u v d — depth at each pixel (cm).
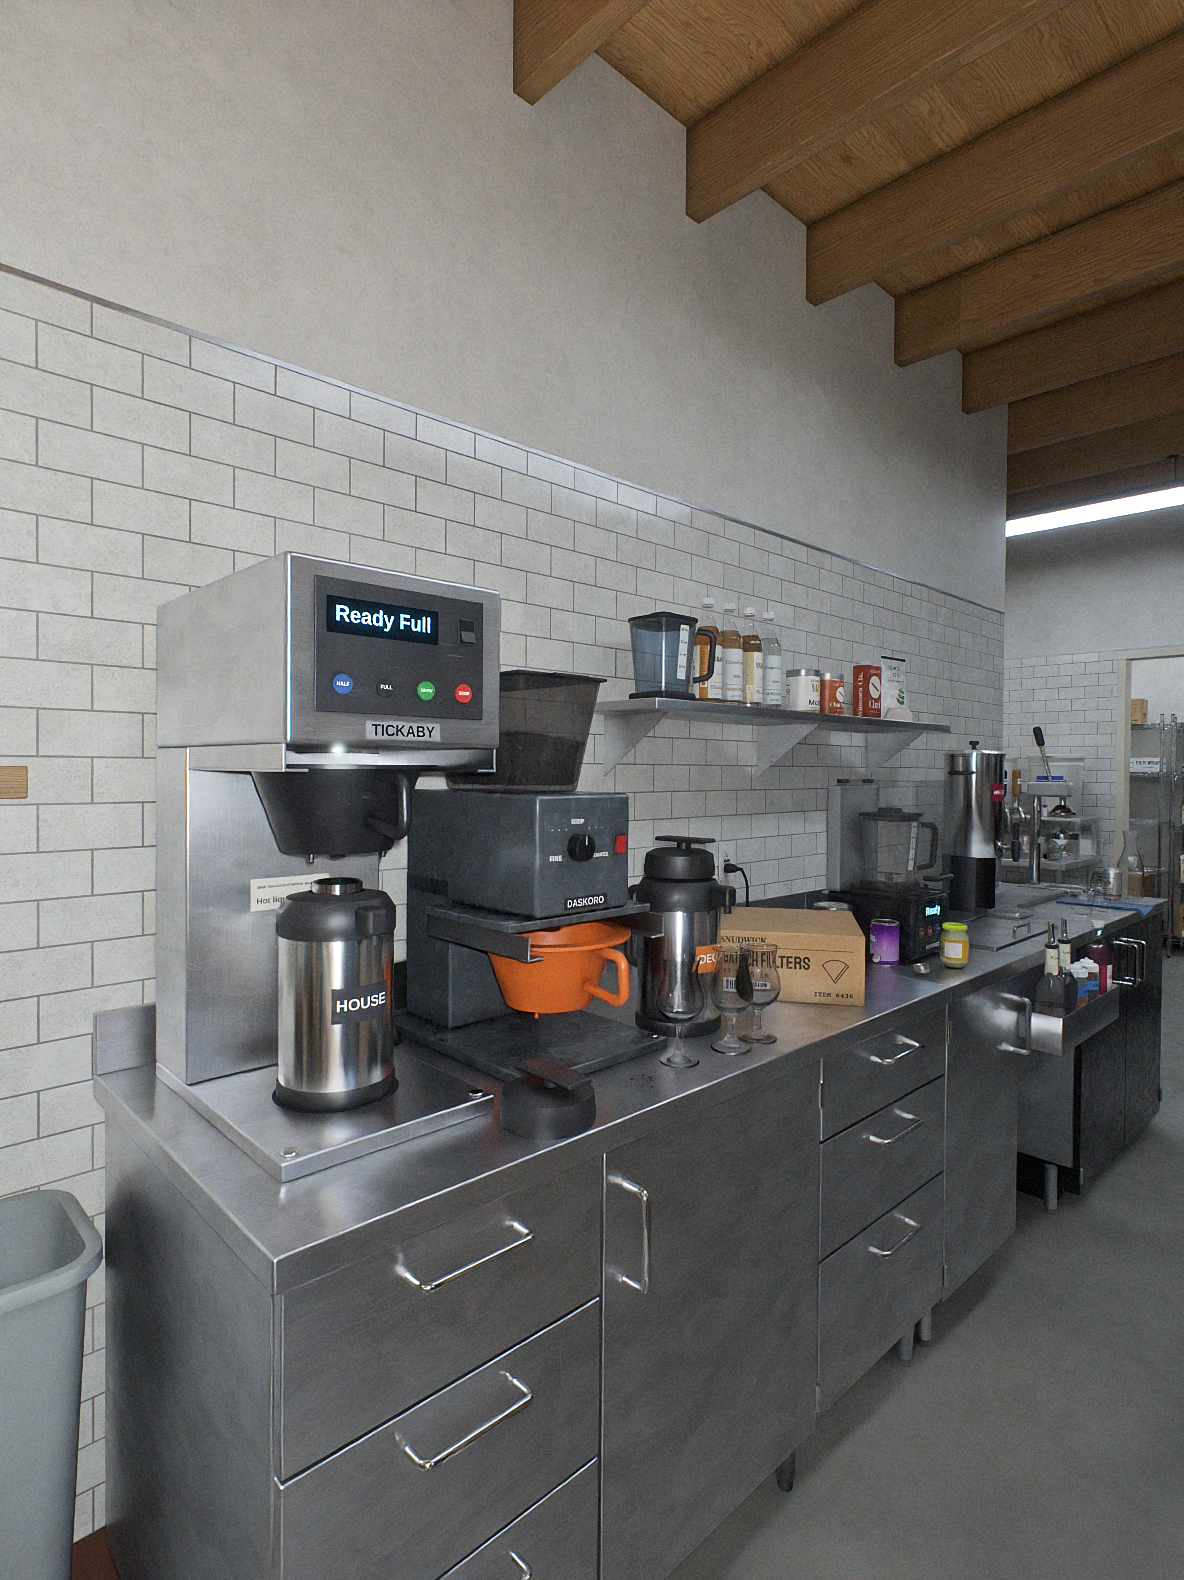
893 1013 176.9
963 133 235.3
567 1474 115.7
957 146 240.2
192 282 145.5
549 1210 112.6
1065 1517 159.3
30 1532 108.1
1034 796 357.0
